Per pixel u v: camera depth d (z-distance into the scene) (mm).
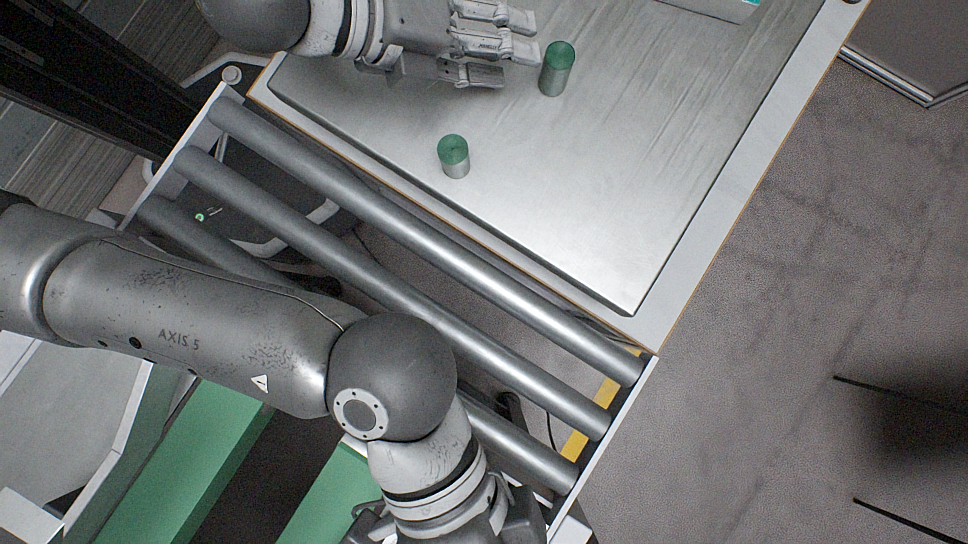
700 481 1325
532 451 506
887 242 1384
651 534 1312
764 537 1316
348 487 498
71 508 434
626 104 532
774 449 1335
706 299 1363
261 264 525
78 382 506
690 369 1348
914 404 1350
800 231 1382
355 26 344
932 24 1210
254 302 256
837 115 1410
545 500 534
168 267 277
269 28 310
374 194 528
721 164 529
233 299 258
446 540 246
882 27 1282
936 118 1414
